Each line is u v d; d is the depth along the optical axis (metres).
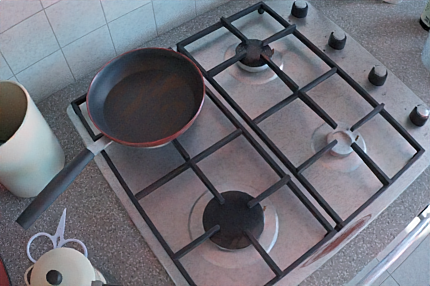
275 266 0.539
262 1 0.834
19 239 0.611
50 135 0.626
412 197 0.633
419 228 0.784
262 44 0.761
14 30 0.597
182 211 0.629
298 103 0.729
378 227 0.609
